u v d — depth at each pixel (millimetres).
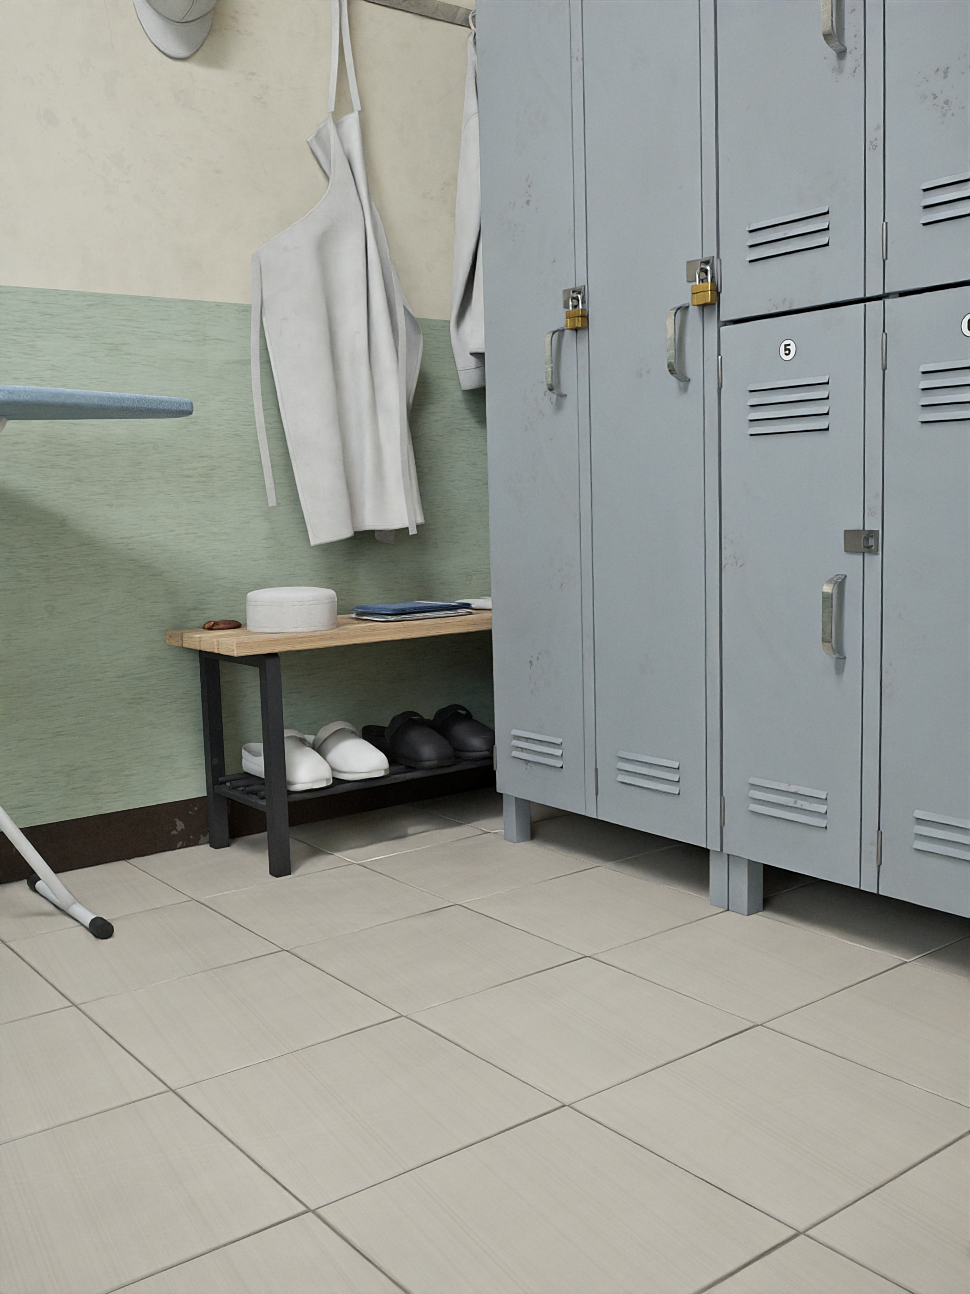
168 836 2517
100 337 2351
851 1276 1081
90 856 2420
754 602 1933
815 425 1807
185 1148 1335
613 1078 1474
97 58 2303
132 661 2442
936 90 1605
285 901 2176
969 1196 1199
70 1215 1209
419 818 2731
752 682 1952
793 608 1874
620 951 1891
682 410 2013
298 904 2158
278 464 2602
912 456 1688
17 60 2216
